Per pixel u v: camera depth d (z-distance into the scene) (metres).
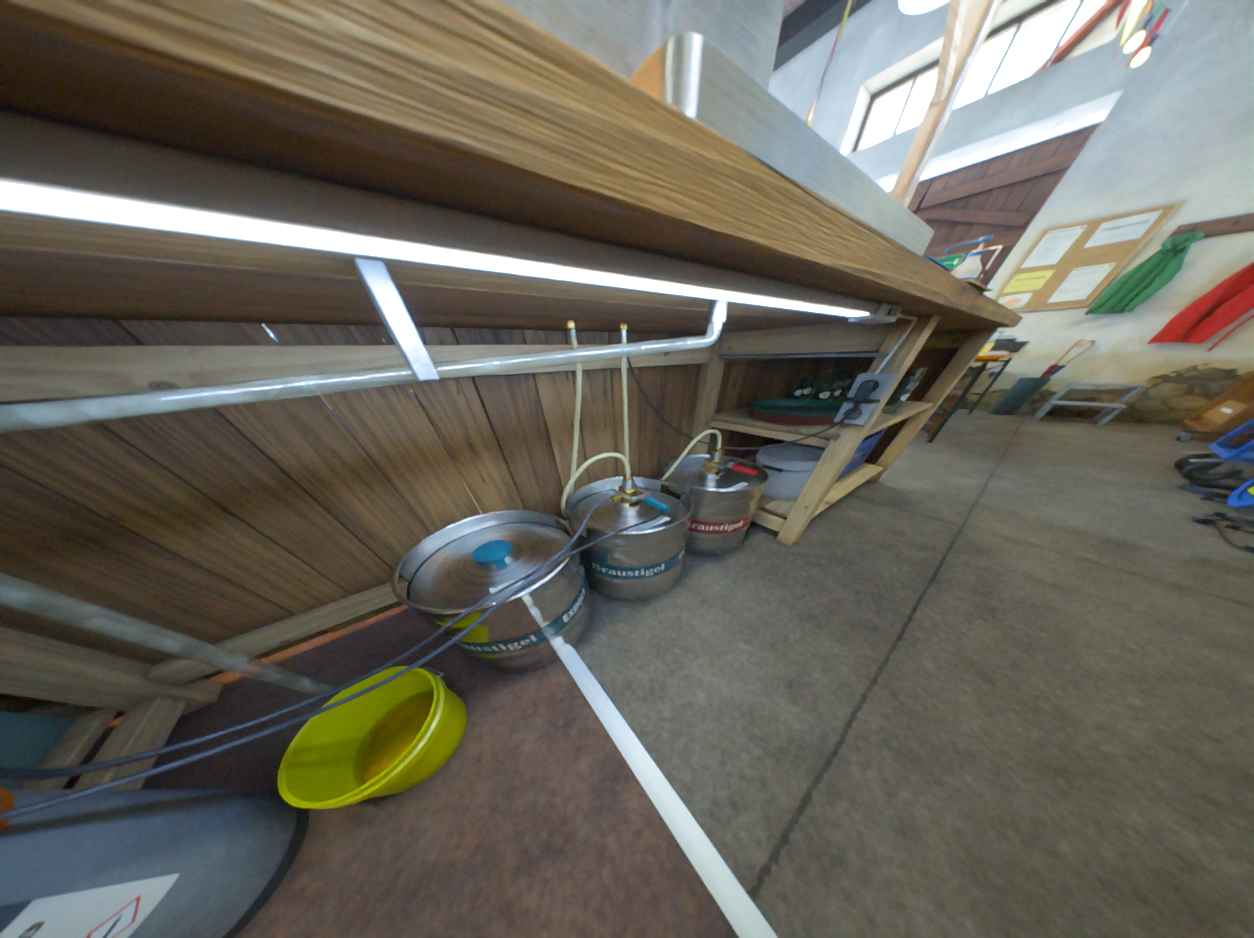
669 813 0.456
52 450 0.374
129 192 0.082
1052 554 0.996
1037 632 0.728
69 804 0.280
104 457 0.400
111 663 0.513
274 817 0.417
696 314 0.466
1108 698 0.589
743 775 0.496
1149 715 0.560
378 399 0.537
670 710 0.589
